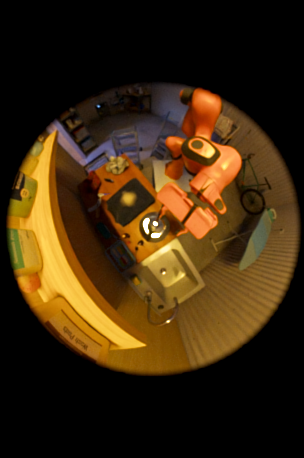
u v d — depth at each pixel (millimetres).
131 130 907
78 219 505
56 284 94
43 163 112
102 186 679
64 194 437
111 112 1803
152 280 795
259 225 714
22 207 71
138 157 1341
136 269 670
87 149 1554
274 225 737
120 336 91
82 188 675
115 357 102
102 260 529
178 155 502
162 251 684
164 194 269
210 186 185
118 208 640
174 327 612
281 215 655
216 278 1086
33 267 69
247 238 1210
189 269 711
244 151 958
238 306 475
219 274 1106
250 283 575
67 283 96
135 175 690
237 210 1642
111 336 90
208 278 1213
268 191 942
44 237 100
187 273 904
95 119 1659
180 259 823
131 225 662
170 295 768
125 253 636
